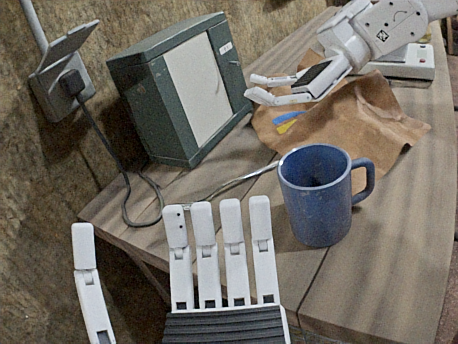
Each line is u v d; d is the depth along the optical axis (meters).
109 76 0.579
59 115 0.458
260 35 0.984
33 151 0.477
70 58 0.452
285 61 0.880
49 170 0.508
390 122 0.488
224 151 0.575
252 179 0.486
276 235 0.384
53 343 0.526
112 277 0.651
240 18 0.884
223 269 0.366
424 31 0.350
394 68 0.597
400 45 0.389
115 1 0.548
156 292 0.767
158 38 0.483
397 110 0.497
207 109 0.564
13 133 0.439
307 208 0.311
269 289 0.205
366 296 0.280
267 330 0.170
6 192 0.441
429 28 0.728
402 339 0.228
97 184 0.598
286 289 0.319
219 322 0.179
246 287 0.207
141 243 0.443
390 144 0.413
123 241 0.463
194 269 0.379
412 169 0.393
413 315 0.242
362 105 0.492
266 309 0.184
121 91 0.516
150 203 0.517
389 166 0.406
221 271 0.365
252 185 0.478
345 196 0.308
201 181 0.522
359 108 0.474
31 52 0.437
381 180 0.398
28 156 0.470
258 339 0.164
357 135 0.459
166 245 0.426
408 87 0.574
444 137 0.420
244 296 0.205
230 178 0.505
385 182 0.393
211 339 0.167
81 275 0.182
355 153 0.449
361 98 0.501
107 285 0.641
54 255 0.530
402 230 0.325
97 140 0.584
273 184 0.462
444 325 0.818
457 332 0.772
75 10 0.485
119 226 0.490
